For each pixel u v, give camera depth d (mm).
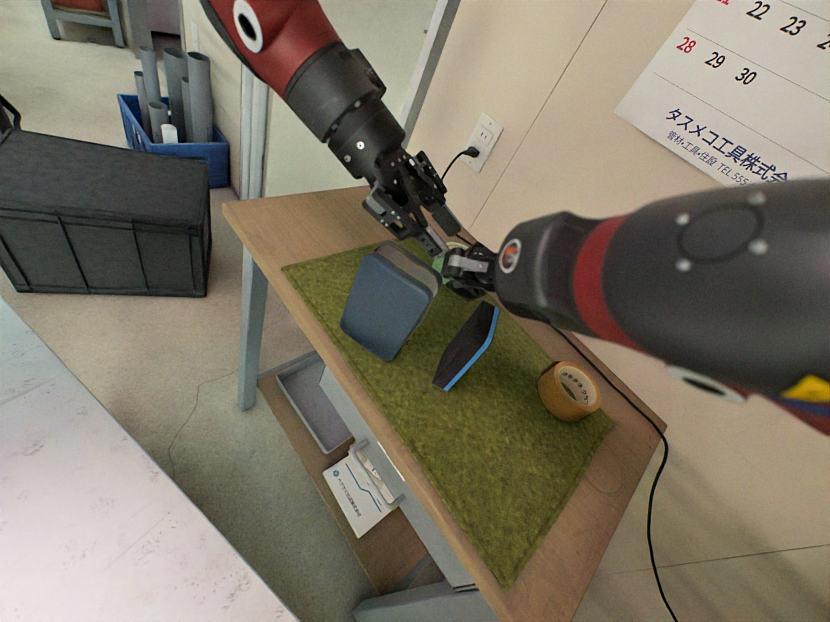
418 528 608
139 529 378
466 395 624
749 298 134
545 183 798
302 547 1146
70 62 2320
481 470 544
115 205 1213
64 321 1324
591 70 675
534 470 577
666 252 162
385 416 547
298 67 333
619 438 693
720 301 141
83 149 1321
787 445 639
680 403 740
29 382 426
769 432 651
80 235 1225
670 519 830
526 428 624
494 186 890
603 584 1028
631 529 909
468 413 602
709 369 158
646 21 601
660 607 919
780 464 654
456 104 896
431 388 607
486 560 467
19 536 347
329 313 631
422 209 973
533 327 817
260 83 1647
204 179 1447
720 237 145
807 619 700
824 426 177
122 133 2071
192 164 1479
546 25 705
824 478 618
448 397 608
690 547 817
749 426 669
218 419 1295
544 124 763
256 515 1156
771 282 129
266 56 332
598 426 688
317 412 1245
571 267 223
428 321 705
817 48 487
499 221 909
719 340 145
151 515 389
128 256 1333
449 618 626
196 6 1727
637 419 745
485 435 586
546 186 799
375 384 574
